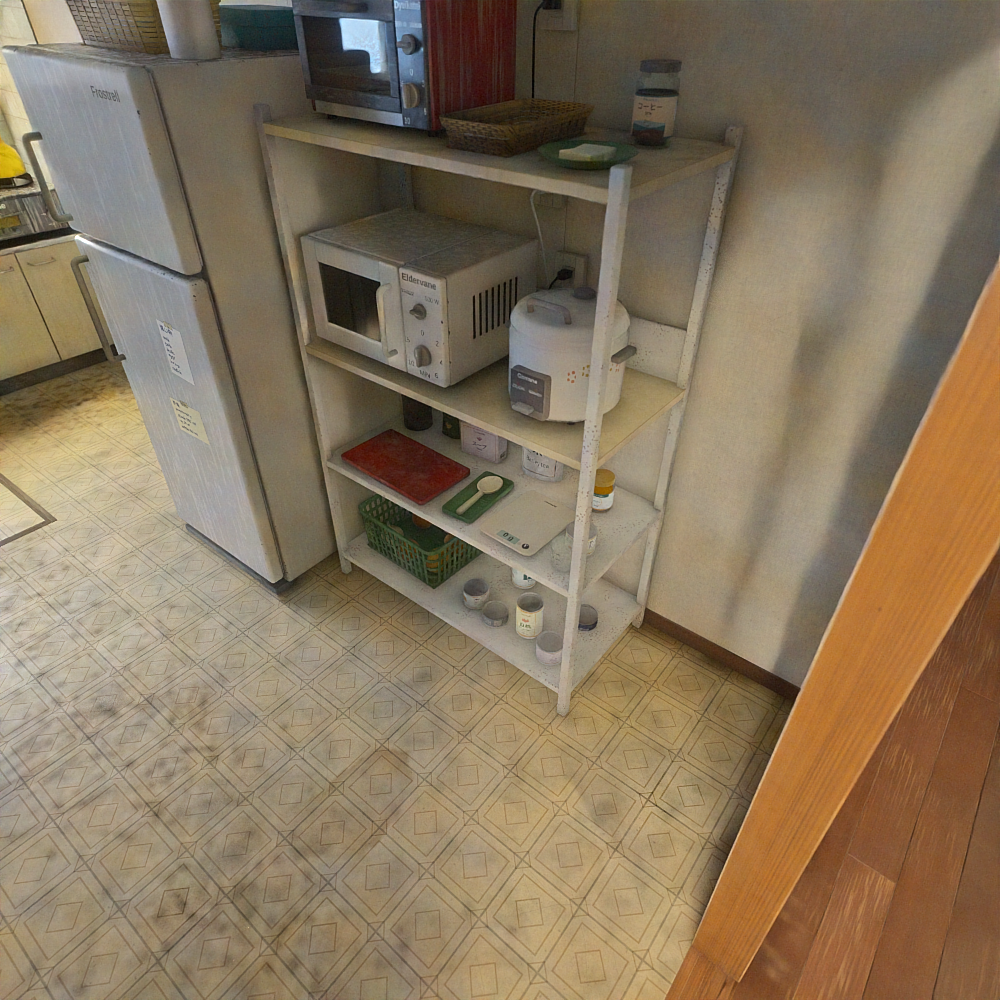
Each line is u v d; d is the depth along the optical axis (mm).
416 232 1637
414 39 1230
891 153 1160
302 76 1572
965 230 1147
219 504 2086
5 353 3094
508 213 1697
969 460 640
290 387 1881
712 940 1344
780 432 1518
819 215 1268
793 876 1094
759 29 1195
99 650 2008
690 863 1533
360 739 1773
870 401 1368
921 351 1270
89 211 1680
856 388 1372
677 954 1394
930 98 1098
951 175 1126
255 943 1408
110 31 1536
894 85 1117
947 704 1873
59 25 2564
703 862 1535
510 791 1662
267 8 1628
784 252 1336
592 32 1370
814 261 1310
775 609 1761
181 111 1402
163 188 1431
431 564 2093
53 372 3329
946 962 1395
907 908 1470
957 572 697
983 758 1748
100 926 1437
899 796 1664
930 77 1087
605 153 1138
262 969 1373
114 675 1937
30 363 3185
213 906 1463
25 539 2399
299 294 1686
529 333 1332
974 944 1421
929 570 714
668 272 1504
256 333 1732
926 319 1241
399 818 1609
